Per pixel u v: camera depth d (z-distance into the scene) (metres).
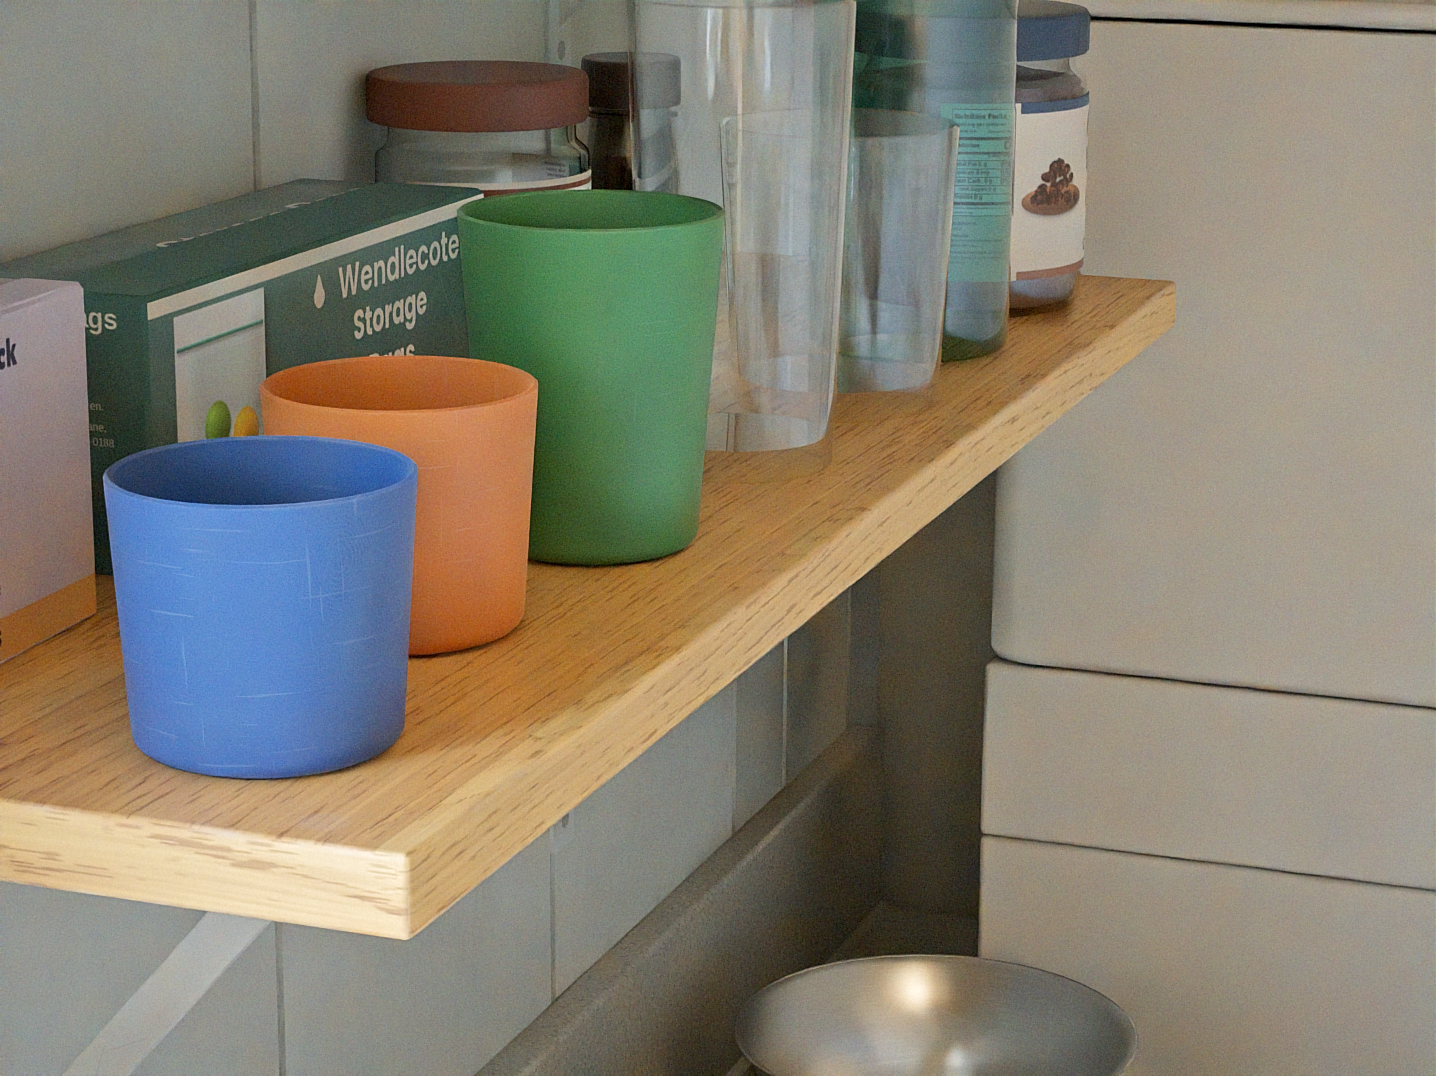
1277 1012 1.437
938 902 1.767
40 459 0.793
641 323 0.855
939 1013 1.455
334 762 0.704
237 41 1.015
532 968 1.318
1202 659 1.411
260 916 0.675
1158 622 1.414
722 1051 1.499
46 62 0.912
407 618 0.718
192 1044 1.048
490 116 1.069
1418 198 1.334
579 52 1.276
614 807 1.389
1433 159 1.328
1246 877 1.428
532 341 0.857
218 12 1.002
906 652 1.740
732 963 1.501
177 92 0.983
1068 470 1.412
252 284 0.894
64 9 0.918
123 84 0.953
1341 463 1.370
